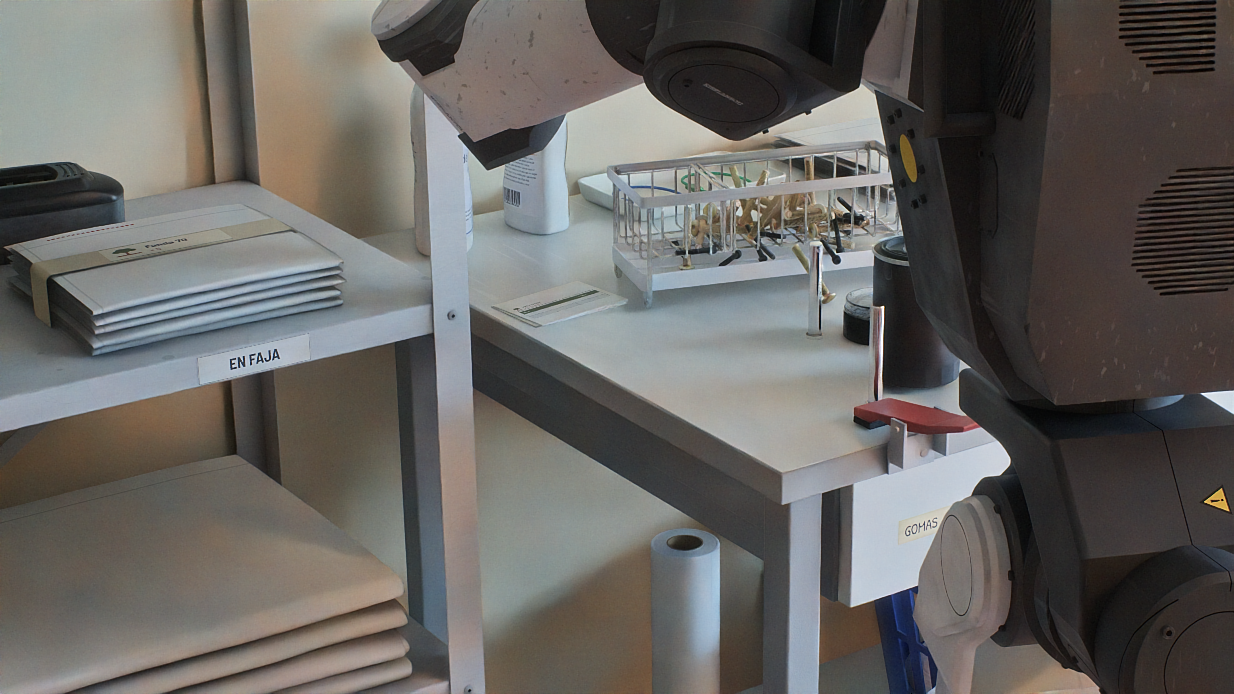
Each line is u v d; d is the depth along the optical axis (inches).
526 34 56.89
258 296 75.47
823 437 74.17
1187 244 50.72
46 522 85.19
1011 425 56.57
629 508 108.22
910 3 52.93
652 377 79.37
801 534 74.51
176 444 94.09
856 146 90.84
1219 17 48.61
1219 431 54.46
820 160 101.53
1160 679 51.16
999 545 57.10
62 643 76.31
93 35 87.17
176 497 87.22
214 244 77.96
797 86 52.32
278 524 84.92
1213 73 48.88
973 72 52.65
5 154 86.59
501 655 106.51
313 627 79.70
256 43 90.99
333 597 79.81
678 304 86.36
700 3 51.76
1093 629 52.79
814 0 53.29
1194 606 50.88
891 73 54.22
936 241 55.38
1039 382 52.49
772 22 51.64
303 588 80.00
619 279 89.17
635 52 55.31
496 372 89.23
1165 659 51.06
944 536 59.42
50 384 70.89
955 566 58.67
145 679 76.49
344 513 99.54
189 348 73.68
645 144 102.77
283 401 96.30
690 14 51.76
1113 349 51.70
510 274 89.94
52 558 82.32
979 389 58.90
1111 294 51.00
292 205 88.18
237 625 77.79
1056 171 49.26
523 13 57.00
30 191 81.65
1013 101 50.67
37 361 72.79
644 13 54.22
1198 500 53.42
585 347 82.22
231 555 82.42
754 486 72.95
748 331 83.50
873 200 98.40
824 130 104.56
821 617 117.20
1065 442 53.89
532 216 94.26
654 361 80.81
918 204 56.12
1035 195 49.73
